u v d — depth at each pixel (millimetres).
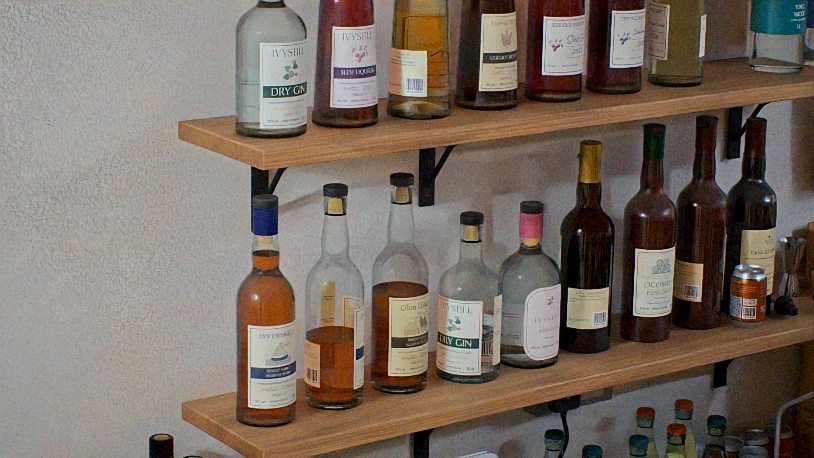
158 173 2501
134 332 2531
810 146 3197
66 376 2488
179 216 2534
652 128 2808
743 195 2957
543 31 2632
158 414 2577
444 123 2510
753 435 3179
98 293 2490
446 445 2878
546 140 2864
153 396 2567
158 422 2580
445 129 2483
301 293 2666
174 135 2501
